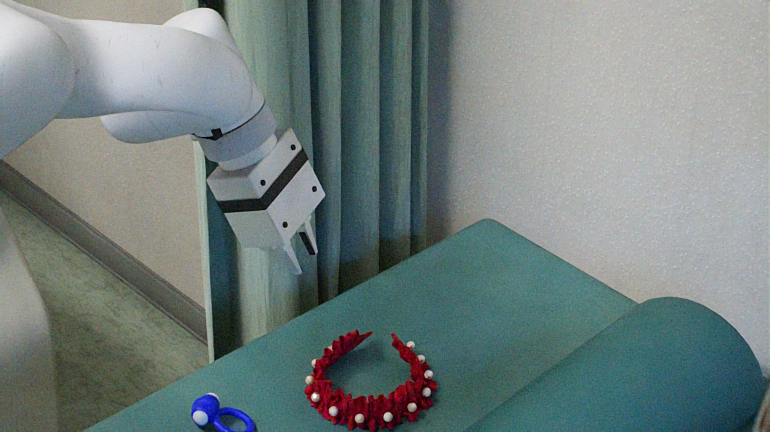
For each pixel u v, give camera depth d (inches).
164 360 109.69
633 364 65.10
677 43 69.71
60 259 119.09
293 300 78.72
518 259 77.42
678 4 68.85
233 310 82.47
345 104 77.58
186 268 110.08
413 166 82.30
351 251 82.29
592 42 73.45
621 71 72.79
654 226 74.95
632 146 74.05
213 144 61.89
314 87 76.17
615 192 76.02
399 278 76.12
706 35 68.35
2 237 86.20
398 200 82.05
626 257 77.14
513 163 80.67
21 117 48.03
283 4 70.50
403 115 79.27
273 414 68.24
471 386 69.79
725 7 67.04
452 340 72.36
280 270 77.55
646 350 65.80
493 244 78.41
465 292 75.26
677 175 72.64
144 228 112.41
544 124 77.89
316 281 80.49
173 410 68.41
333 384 69.84
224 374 70.35
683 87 70.40
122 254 115.60
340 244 82.38
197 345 111.02
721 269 72.82
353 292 75.21
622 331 67.29
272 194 62.82
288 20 71.83
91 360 109.65
